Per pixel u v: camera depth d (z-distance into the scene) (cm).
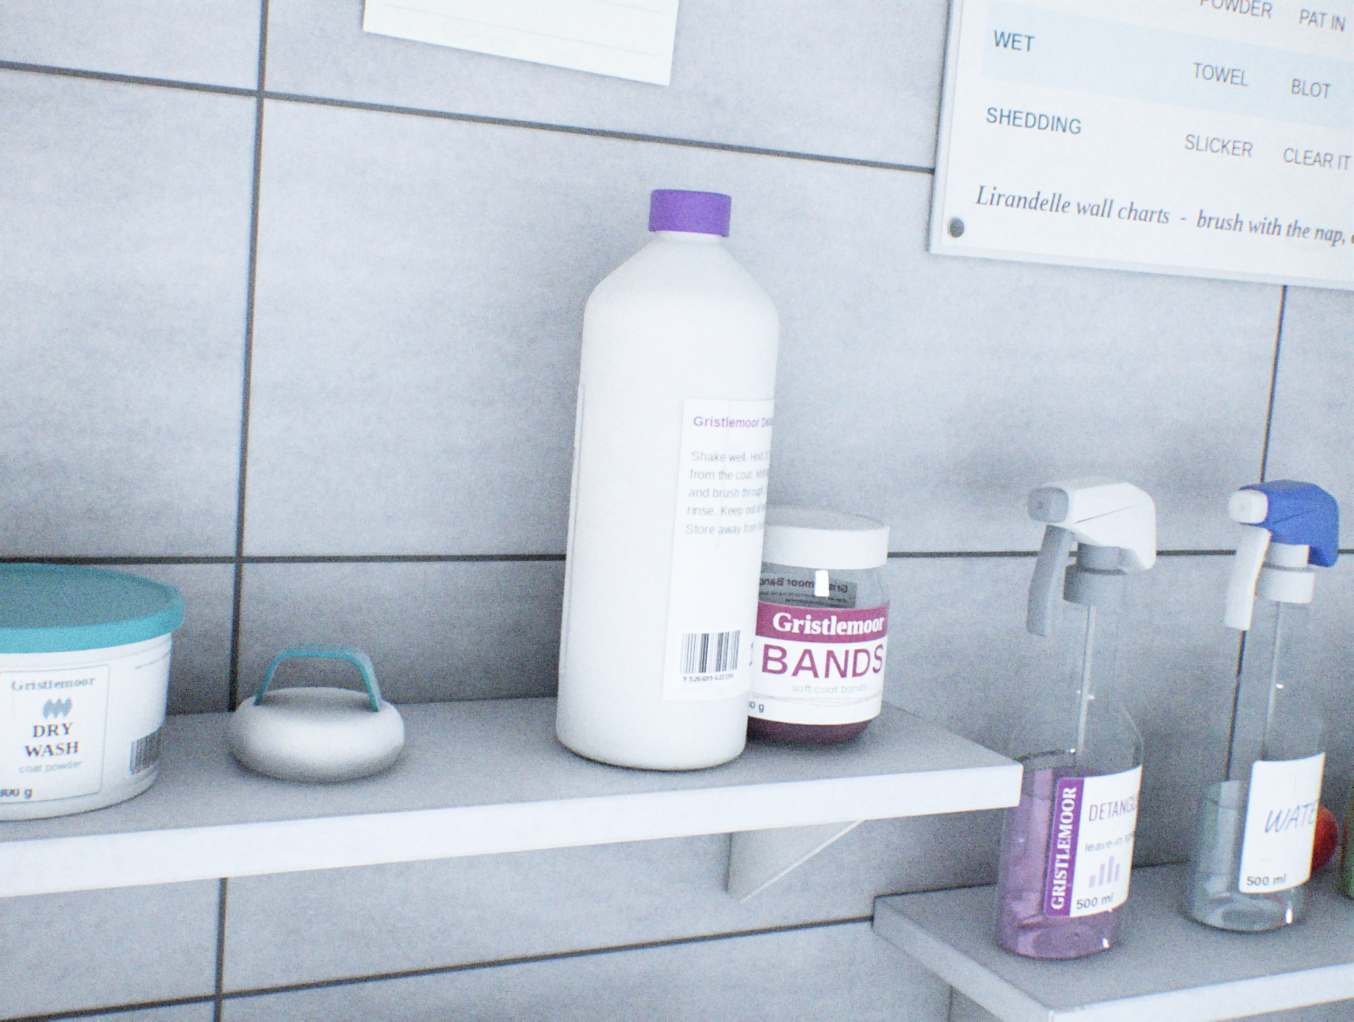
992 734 97.0
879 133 88.2
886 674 93.1
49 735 60.8
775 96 85.2
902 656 93.5
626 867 87.6
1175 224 96.9
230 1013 79.3
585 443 73.0
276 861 63.4
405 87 76.9
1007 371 93.9
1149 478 99.5
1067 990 83.9
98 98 71.2
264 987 79.9
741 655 73.7
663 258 72.0
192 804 64.2
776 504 88.5
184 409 74.5
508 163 79.5
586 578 72.9
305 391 76.8
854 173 87.8
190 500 75.2
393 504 79.4
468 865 83.6
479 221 79.3
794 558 76.7
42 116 70.4
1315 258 102.0
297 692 71.8
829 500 90.0
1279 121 99.2
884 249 89.3
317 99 75.2
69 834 60.1
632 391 71.0
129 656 62.6
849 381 89.5
